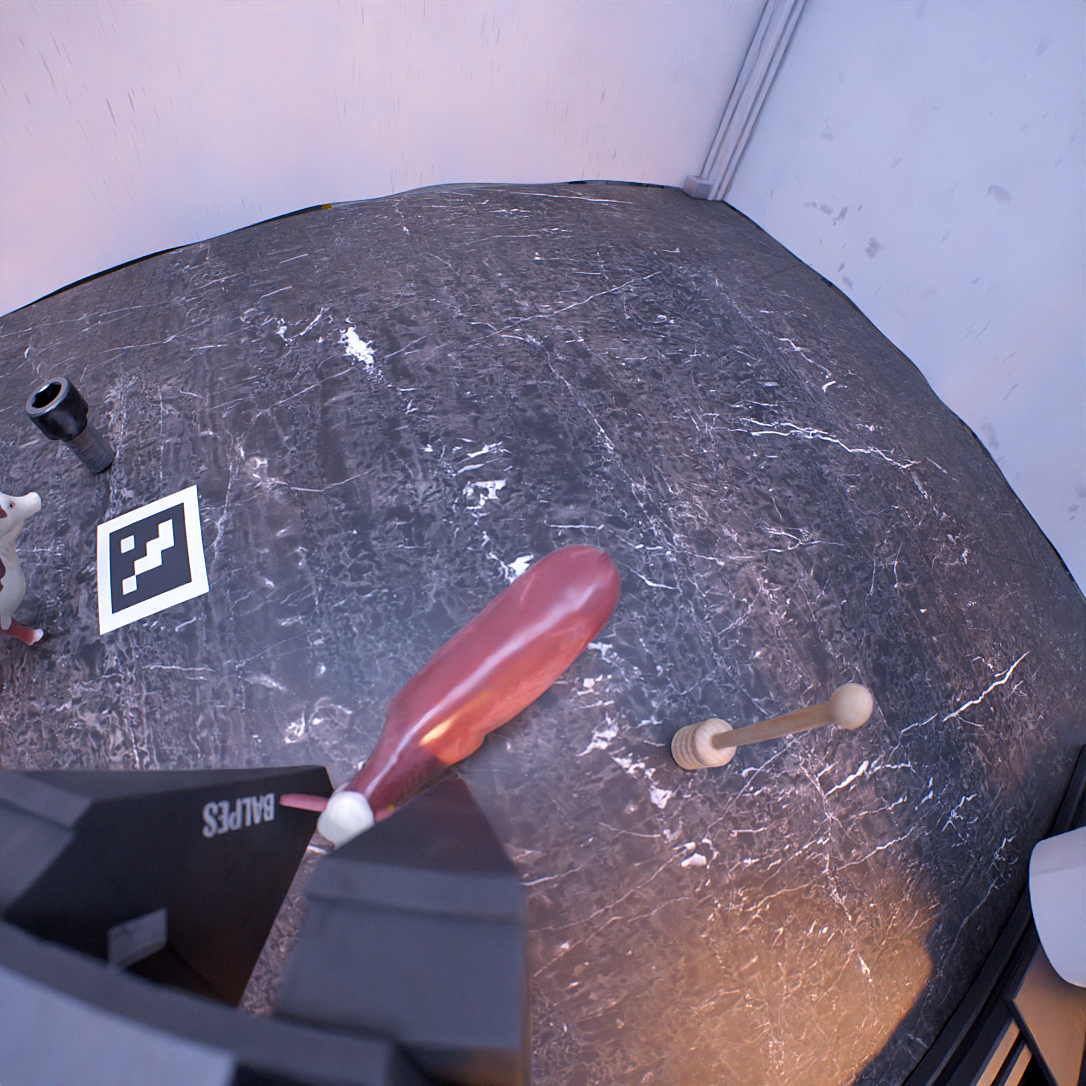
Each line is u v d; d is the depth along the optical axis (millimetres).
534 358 299
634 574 235
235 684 176
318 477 231
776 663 224
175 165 262
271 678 181
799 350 374
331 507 225
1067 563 330
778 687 218
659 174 523
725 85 411
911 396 391
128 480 210
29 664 153
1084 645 282
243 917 72
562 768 186
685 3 309
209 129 255
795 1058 127
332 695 184
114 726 153
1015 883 174
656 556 242
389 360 279
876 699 222
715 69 389
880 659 235
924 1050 127
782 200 482
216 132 261
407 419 258
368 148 345
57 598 171
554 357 302
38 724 142
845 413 342
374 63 276
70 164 214
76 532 189
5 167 186
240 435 236
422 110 343
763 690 216
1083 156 196
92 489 202
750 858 175
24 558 175
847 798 193
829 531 274
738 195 539
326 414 251
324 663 189
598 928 154
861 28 282
